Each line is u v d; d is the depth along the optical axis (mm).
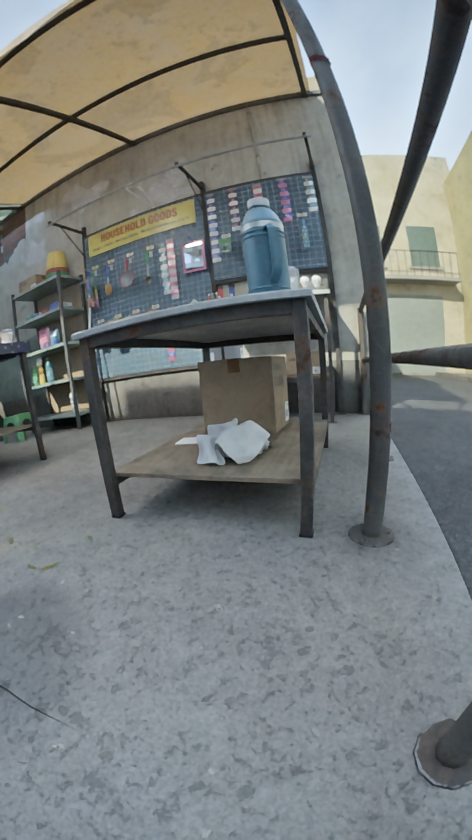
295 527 800
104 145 1856
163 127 1785
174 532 844
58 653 462
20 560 757
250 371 1147
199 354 2575
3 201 2258
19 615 552
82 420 3376
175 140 1837
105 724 338
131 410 3086
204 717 347
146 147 1937
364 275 508
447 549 601
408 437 1533
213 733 323
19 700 366
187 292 2397
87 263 2589
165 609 563
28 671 419
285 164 1695
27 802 215
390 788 210
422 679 336
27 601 596
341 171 1578
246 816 216
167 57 784
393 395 3380
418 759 228
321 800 220
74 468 1583
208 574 655
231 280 2244
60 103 1035
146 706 368
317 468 806
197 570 673
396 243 7397
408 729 273
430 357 457
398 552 630
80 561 741
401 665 369
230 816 217
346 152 392
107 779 262
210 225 2084
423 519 740
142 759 290
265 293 564
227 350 1705
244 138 1674
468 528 662
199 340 1328
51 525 952
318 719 321
